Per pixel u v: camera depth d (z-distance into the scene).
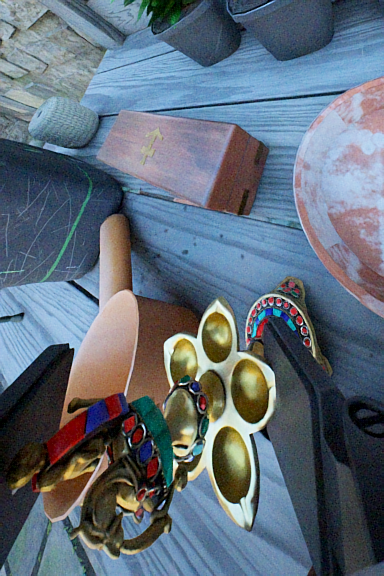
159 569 0.129
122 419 0.060
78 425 0.052
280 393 0.070
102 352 0.162
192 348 0.095
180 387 0.074
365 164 0.155
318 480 0.050
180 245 0.211
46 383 0.059
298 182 0.150
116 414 0.057
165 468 0.056
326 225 0.146
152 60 0.397
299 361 0.064
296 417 0.060
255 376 0.081
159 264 0.214
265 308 0.134
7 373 0.257
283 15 0.180
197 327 0.158
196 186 0.153
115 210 0.261
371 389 0.117
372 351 0.122
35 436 0.056
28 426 0.053
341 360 0.127
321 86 0.206
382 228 0.136
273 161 0.199
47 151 0.339
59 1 0.408
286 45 0.214
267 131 0.215
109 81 0.454
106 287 0.177
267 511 0.118
